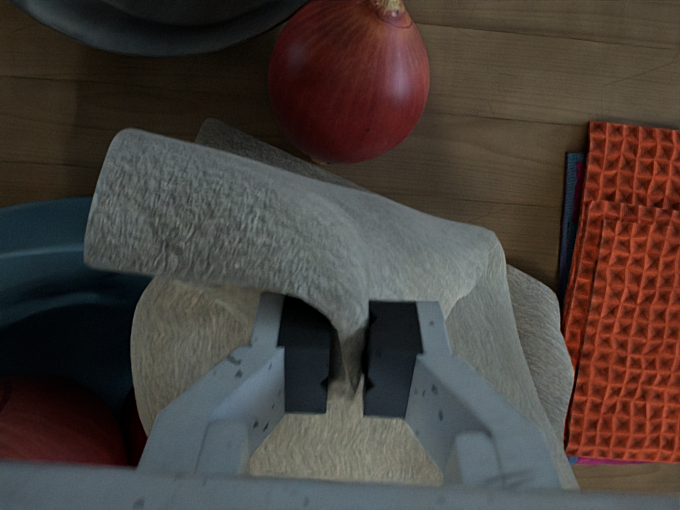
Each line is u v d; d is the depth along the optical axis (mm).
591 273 274
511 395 161
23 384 200
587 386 279
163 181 100
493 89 277
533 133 281
